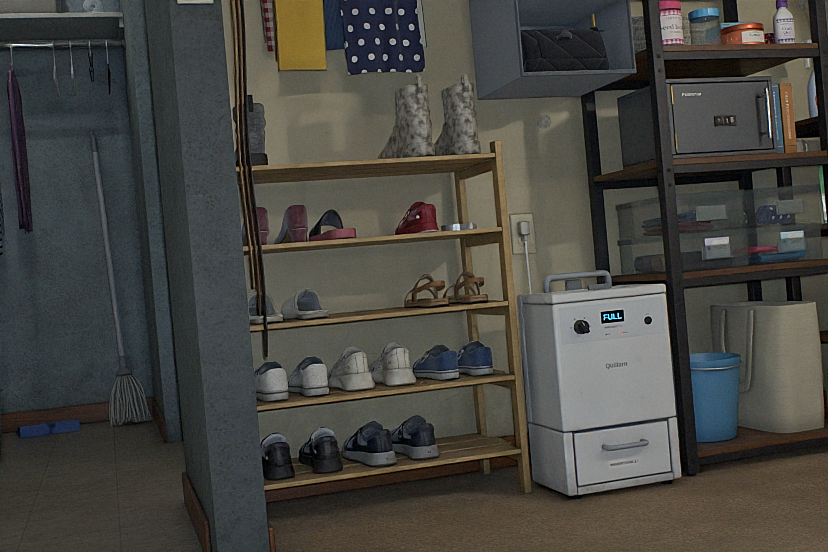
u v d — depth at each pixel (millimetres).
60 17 4263
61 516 2655
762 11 3077
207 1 1958
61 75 4638
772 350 2617
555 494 2421
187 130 1948
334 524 2316
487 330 2800
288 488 2621
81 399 4637
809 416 2623
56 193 4622
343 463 2467
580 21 2690
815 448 2679
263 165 2290
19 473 3396
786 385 2601
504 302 2451
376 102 2721
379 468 2363
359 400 2692
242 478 1965
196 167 1952
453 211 2778
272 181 2565
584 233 2891
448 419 2763
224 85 1970
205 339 1950
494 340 2806
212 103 1963
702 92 2524
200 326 1948
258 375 2374
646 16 2481
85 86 4668
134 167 4584
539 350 2422
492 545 2028
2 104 4563
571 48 2475
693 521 2073
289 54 2463
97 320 4664
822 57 2611
